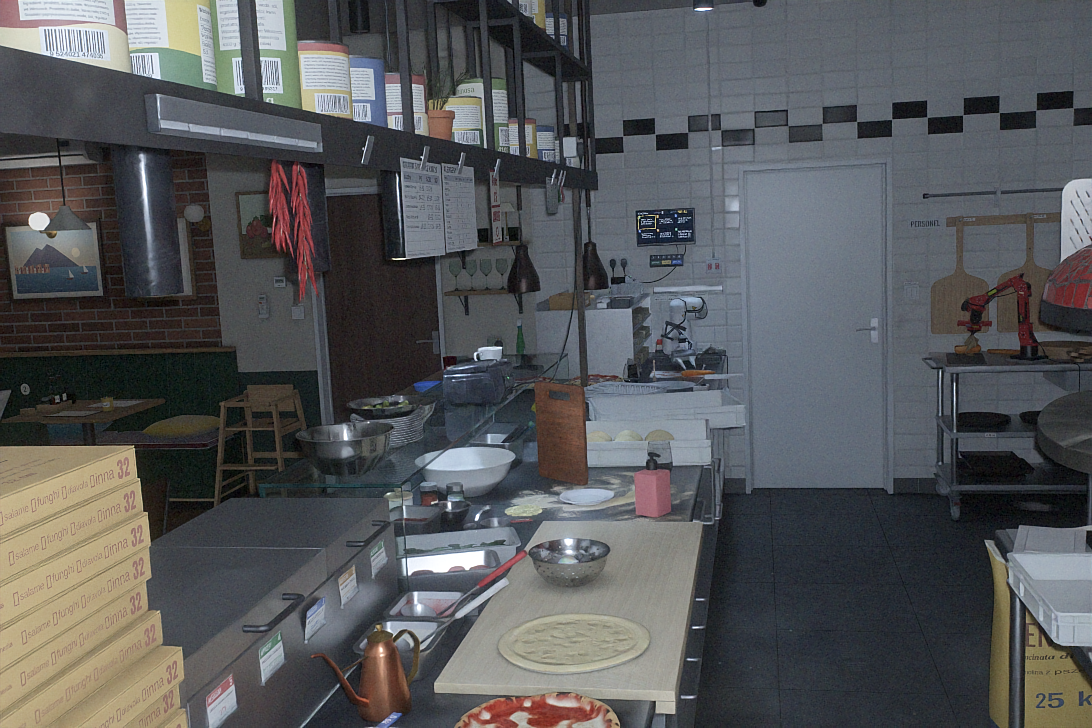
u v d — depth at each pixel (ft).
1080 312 10.370
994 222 21.172
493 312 23.350
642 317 21.141
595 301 21.118
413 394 19.149
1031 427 20.188
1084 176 20.811
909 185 21.420
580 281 17.239
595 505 11.025
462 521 10.643
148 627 4.388
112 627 4.205
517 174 11.159
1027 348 19.839
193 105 4.629
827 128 21.553
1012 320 21.295
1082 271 10.524
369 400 9.870
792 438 22.903
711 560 16.386
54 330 25.364
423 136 8.021
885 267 21.950
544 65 15.218
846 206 22.036
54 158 24.137
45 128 3.748
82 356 25.308
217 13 5.690
